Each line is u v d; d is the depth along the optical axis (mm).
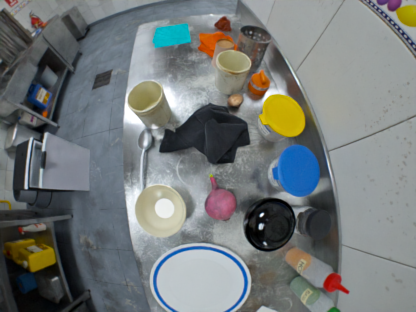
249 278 285
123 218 1136
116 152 1286
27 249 545
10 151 853
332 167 271
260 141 390
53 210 1110
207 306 270
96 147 1298
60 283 659
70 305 579
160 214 337
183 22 538
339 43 179
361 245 176
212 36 470
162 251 318
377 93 138
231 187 360
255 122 404
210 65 458
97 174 1230
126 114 411
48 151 750
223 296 279
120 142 1310
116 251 1052
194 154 381
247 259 313
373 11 81
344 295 175
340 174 259
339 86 221
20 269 602
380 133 148
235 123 380
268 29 403
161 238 327
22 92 752
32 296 480
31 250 562
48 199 1094
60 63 1327
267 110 325
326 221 231
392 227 115
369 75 143
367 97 161
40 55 883
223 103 418
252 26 353
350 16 124
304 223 283
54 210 1111
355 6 104
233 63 396
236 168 372
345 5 120
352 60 167
